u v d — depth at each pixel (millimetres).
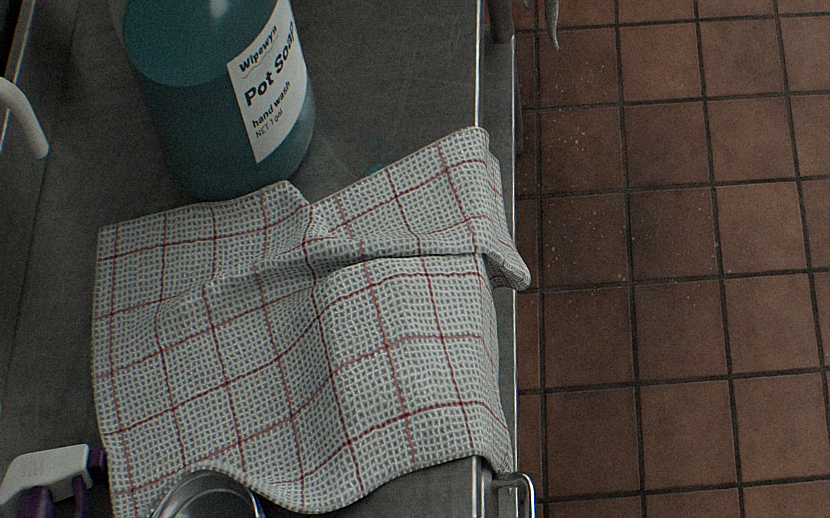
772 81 2401
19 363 1073
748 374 2134
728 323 2174
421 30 1243
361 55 1228
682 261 2225
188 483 996
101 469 1013
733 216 2267
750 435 2086
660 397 2111
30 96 1130
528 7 1496
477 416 1064
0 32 1108
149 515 955
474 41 1238
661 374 2129
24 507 974
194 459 1037
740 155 2325
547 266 2213
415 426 1039
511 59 2081
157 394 1061
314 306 1070
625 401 2106
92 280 1112
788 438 2086
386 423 1032
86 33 1239
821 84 2401
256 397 1064
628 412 2098
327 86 1211
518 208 2263
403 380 1035
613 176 2298
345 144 1182
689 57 2420
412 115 1198
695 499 2036
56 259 1121
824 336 2169
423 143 1184
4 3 1116
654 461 2062
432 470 1043
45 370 1071
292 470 1034
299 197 1132
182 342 1081
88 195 1152
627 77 2396
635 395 2112
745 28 2455
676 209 2271
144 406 1056
